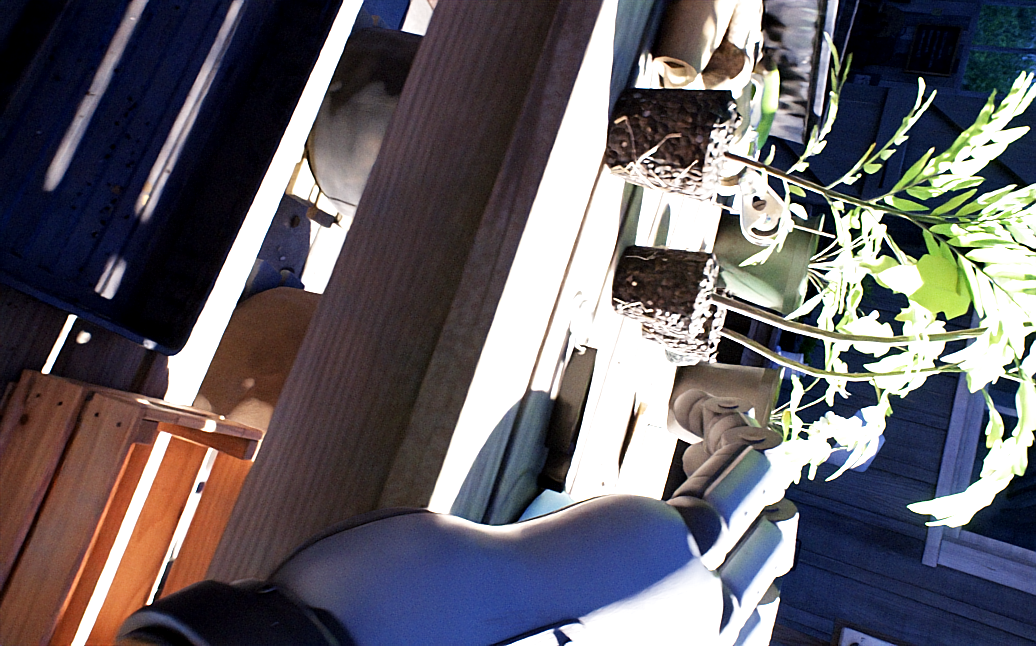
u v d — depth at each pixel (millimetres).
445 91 365
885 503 3033
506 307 303
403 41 1285
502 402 324
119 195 808
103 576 912
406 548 164
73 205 765
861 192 3118
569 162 332
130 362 872
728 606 203
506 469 351
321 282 1619
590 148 353
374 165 363
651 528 187
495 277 302
